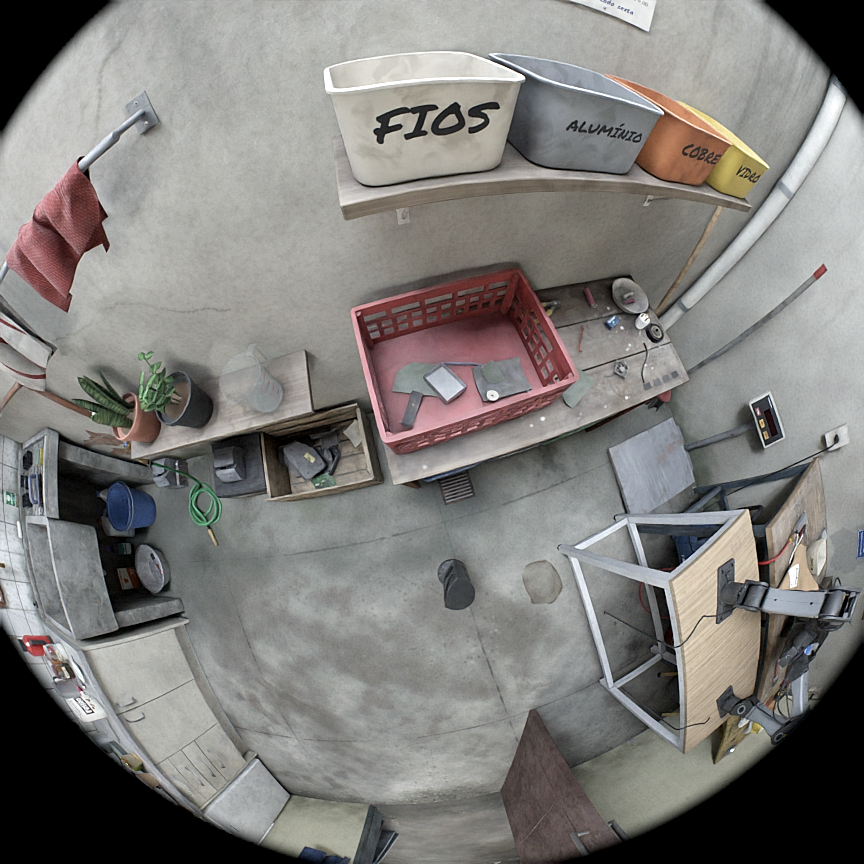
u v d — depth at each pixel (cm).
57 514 45.2
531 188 28.8
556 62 25.1
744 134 31.7
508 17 19.1
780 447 72.9
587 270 82.1
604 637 101.8
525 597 113.8
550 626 107.1
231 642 96.8
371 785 57.7
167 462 118.6
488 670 98.9
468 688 94.8
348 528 126.4
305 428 131.7
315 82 24.0
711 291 101.0
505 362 74.4
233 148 27.8
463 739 79.6
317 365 90.5
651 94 28.4
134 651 48.7
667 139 24.1
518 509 130.1
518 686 94.1
